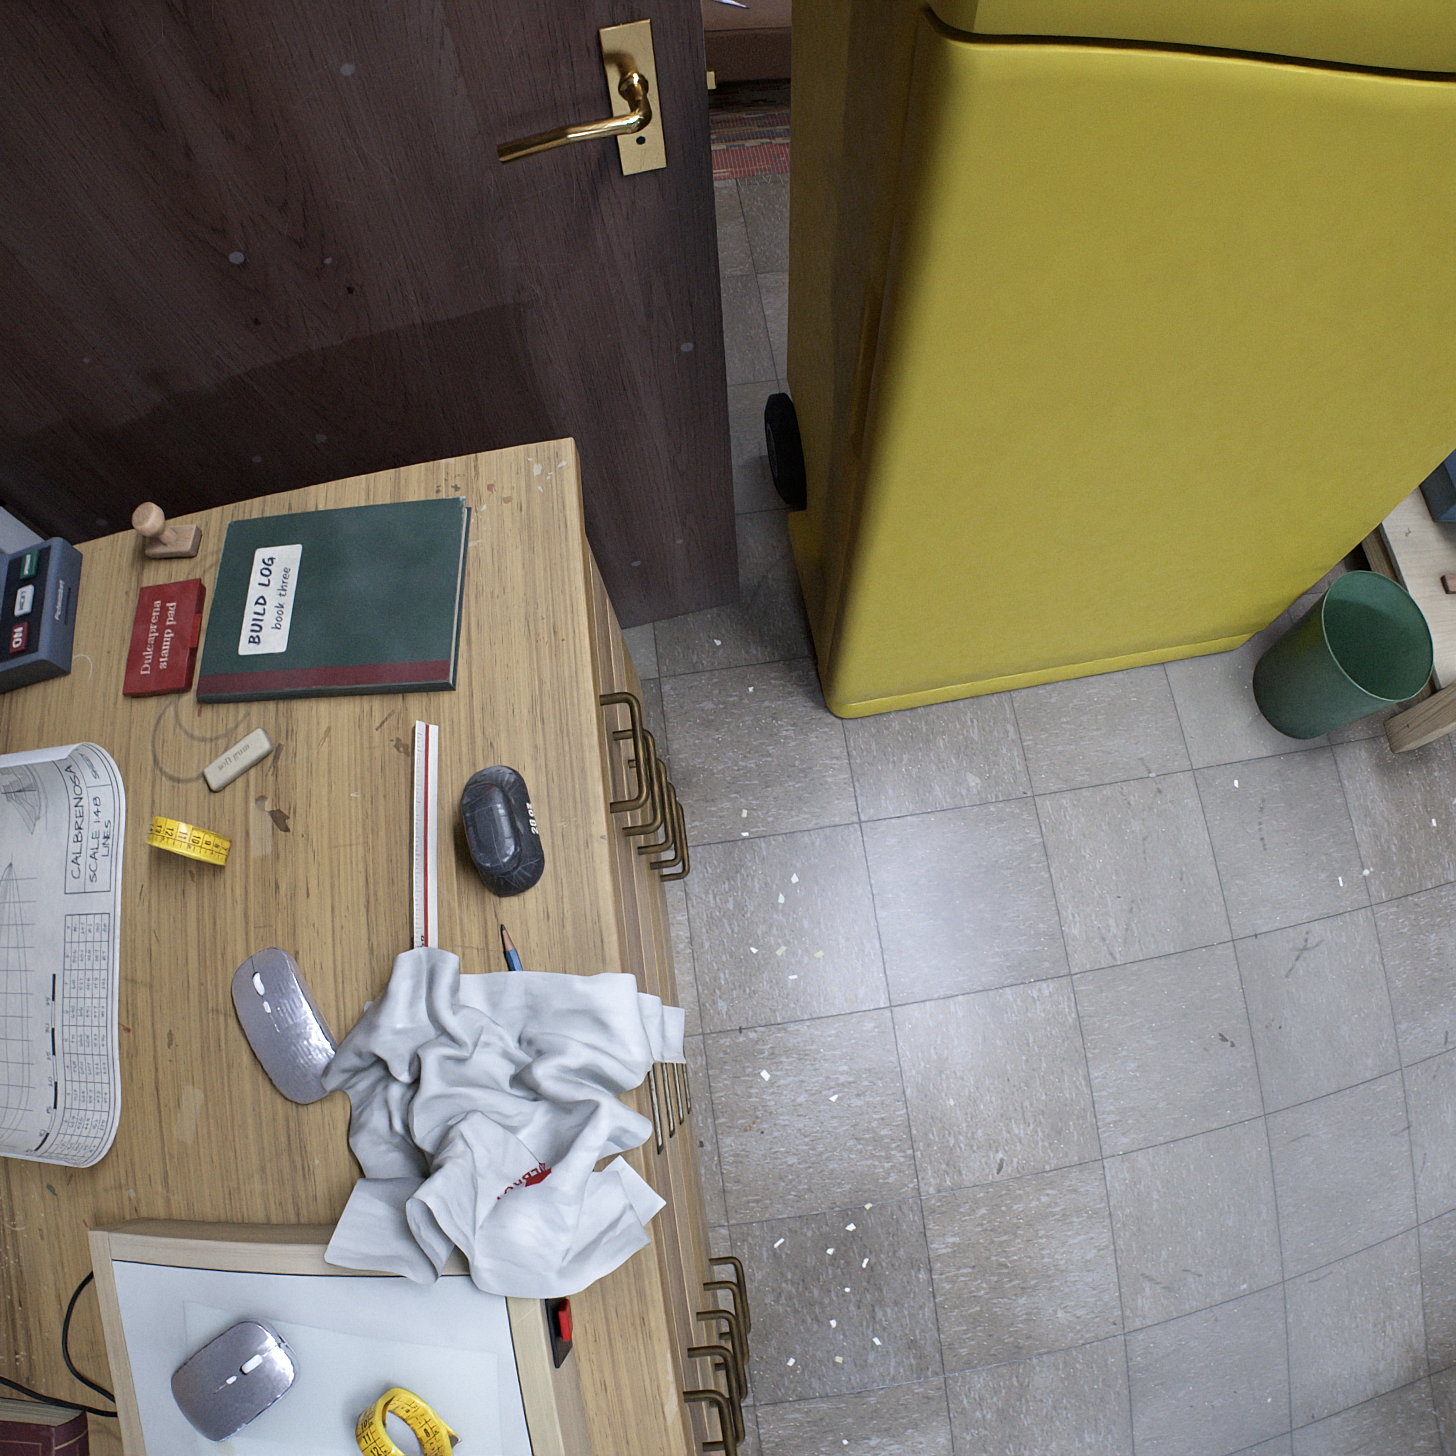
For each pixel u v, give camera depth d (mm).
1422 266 601
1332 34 396
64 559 668
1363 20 385
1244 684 1525
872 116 630
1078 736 1508
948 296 617
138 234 602
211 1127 557
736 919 1439
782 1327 1247
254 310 729
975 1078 1351
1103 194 533
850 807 1487
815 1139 1333
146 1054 573
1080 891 1431
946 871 1449
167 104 504
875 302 735
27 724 654
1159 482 921
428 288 775
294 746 639
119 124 501
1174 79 439
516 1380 446
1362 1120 1287
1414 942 1371
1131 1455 1143
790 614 1592
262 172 597
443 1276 466
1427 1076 1298
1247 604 1322
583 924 594
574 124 595
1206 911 1410
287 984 566
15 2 400
